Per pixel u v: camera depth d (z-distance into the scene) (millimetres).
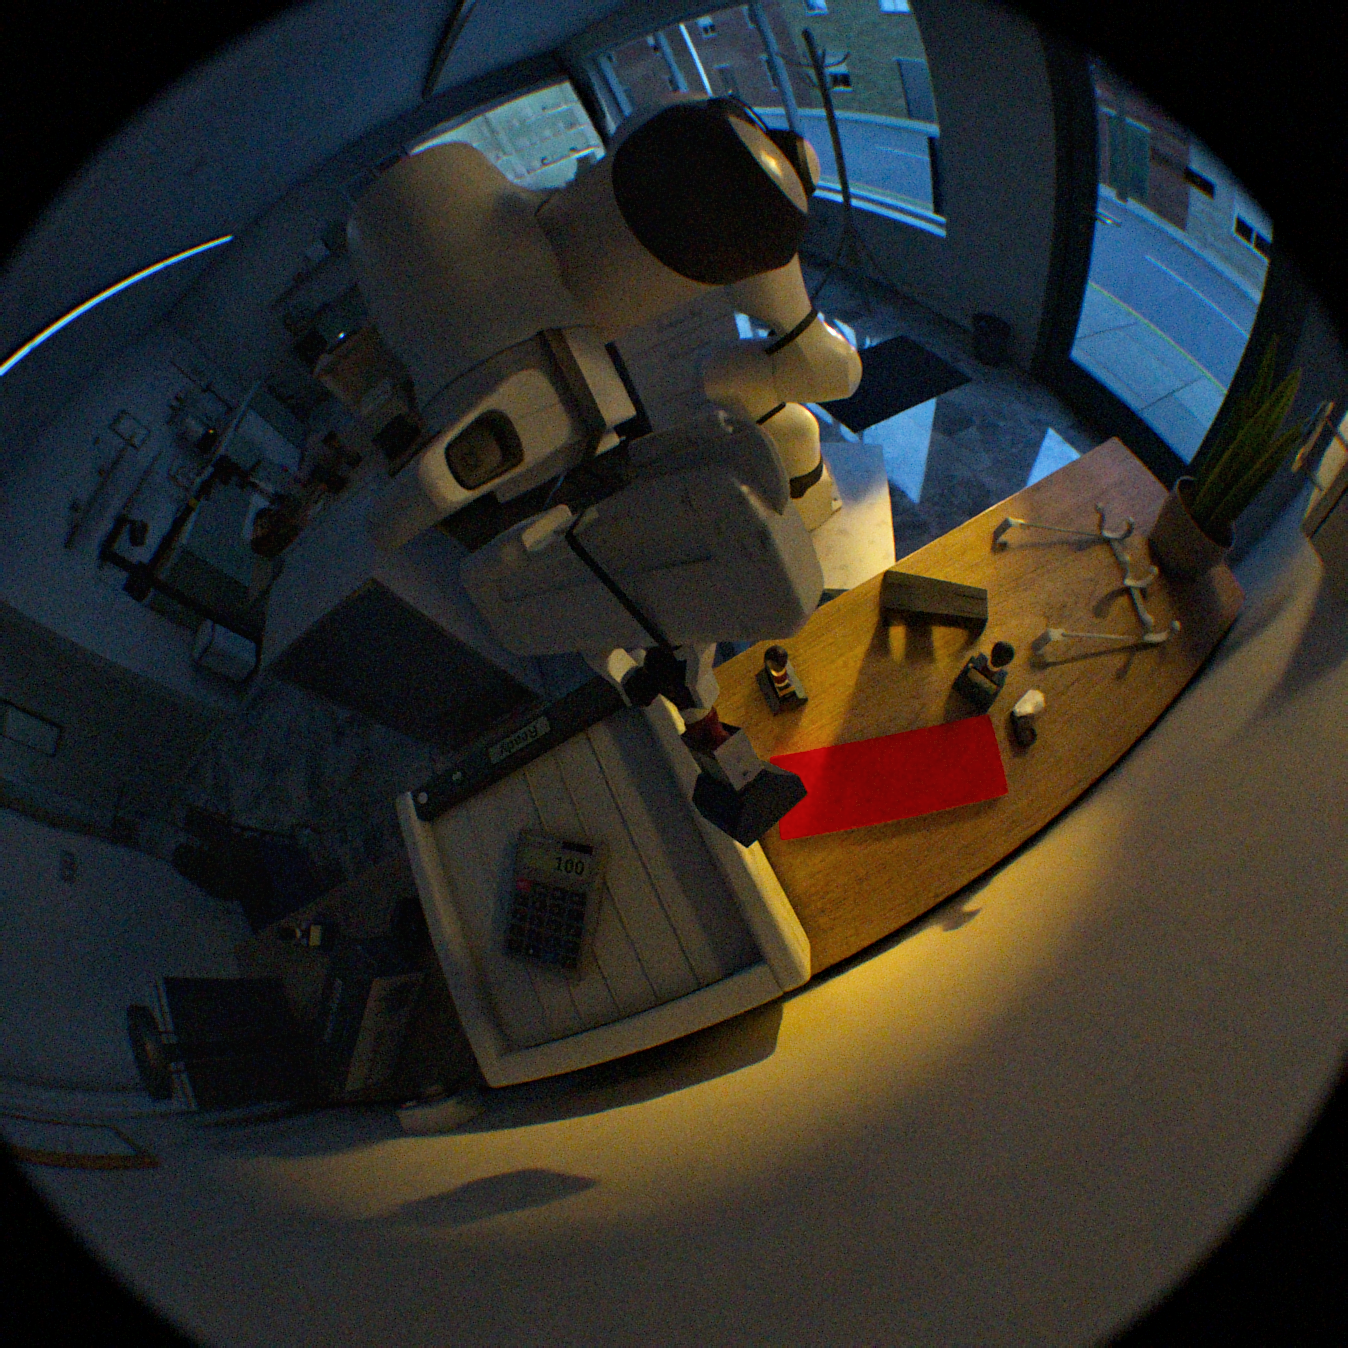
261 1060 602
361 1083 568
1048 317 1190
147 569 1188
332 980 601
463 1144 348
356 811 1880
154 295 1356
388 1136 409
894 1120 160
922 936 463
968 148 748
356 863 1797
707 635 210
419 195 104
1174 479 1061
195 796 2505
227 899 1357
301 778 2078
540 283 146
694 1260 108
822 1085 244
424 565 1224
